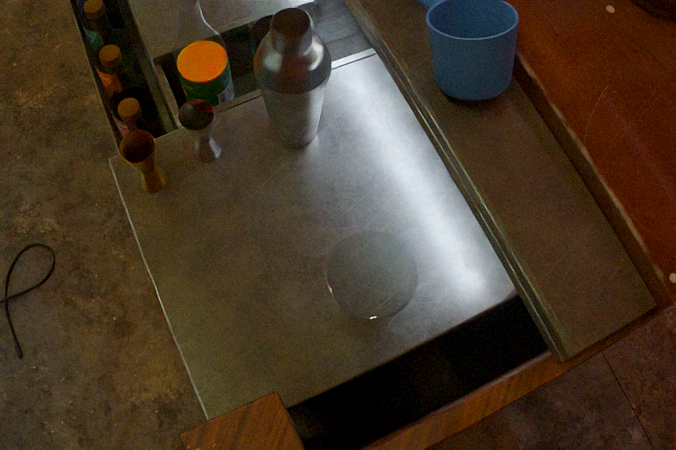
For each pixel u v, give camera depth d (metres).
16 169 1.676
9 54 1.824
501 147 0.571
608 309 0.517
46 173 1.675
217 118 0.848
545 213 0.548
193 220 0.791
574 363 0.519
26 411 1.431
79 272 1.574
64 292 1.552
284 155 0.831
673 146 0.553
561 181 0.561
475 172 0.560
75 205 1.643
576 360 0.520
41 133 1.722
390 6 0.627
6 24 1.870
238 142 0.836
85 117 1.747
